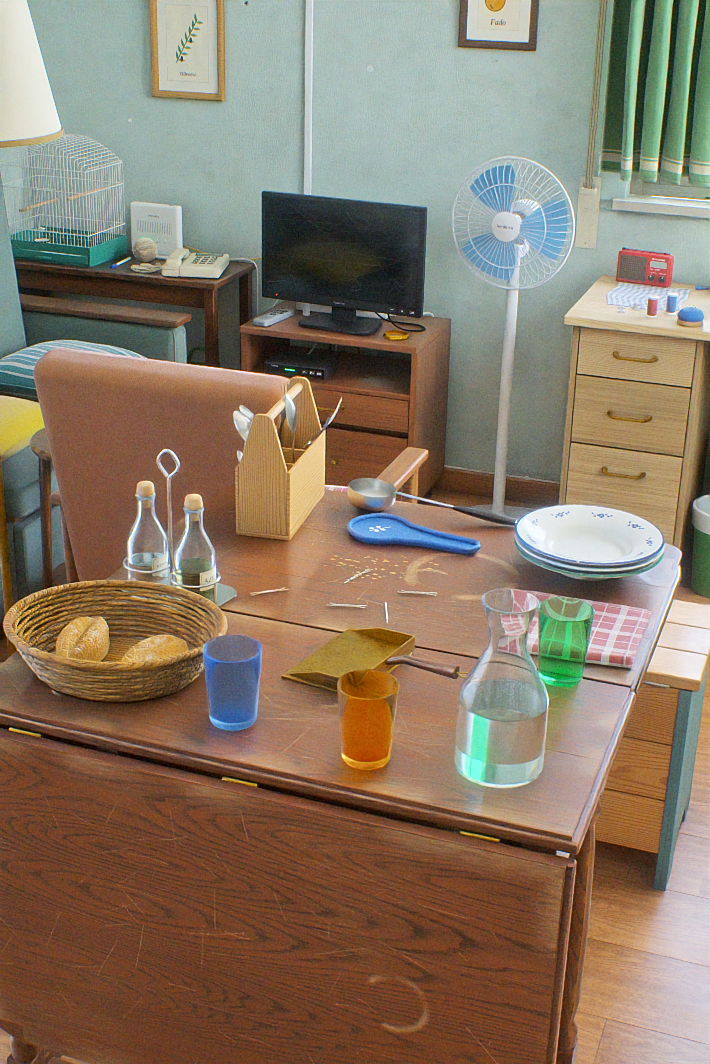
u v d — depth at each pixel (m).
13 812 1.802
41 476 3.273
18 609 1.874
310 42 4.140
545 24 3.905
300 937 1.711
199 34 4.251
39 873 1.825
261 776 1.670
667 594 2.133
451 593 2.108
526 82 3.980
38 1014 1.926
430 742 1.727
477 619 2.032
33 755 1.754
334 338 4.055
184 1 4.229
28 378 3.828
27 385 3.830
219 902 1.735
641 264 3.927
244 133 4.325
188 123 4.376
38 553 3.428
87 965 1.857
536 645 1.944
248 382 2.498
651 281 3.920
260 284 4.489
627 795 2.634
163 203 4.504
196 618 1.911
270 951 1.736
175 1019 1.837
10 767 1.775
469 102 4.055
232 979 1.775
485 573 2.175
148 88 4.379
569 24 3.883
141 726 1.748
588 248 4.089
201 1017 1.819
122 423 2.606
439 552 2.243
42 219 4.351
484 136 4.076
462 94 4.054
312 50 4.155
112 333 4.097
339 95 4.179
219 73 4.265
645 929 2.574
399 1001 1.694
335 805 1.644
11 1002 1.936
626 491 3.770
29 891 1.844
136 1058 1.890
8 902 1.865
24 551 3.371
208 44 4.253
